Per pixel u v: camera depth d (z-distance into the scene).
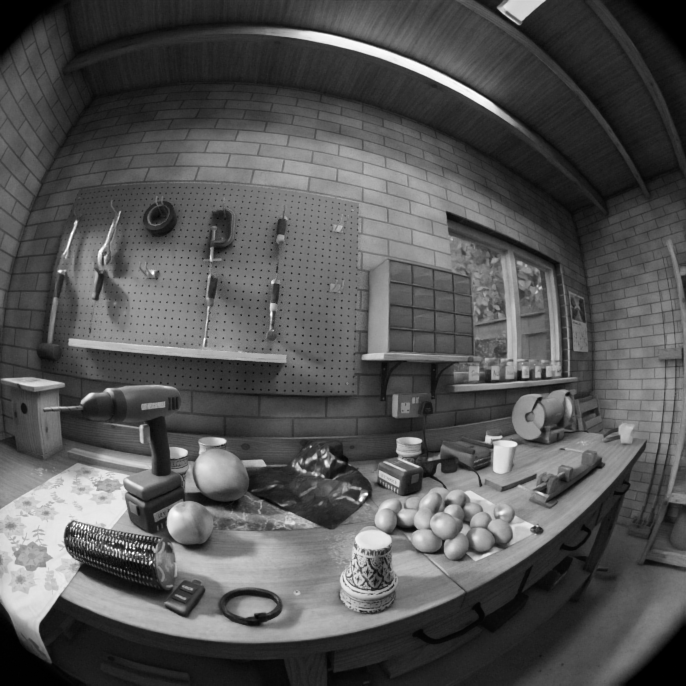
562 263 1.487
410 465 0.656
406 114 1.144
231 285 0.818
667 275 0.889
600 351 1.496
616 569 0.574
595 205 1.431
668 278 0.883
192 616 0.175
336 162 0.999
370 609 0.231
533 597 0.591
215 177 0.842
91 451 0.559
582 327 1.499
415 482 0.617
